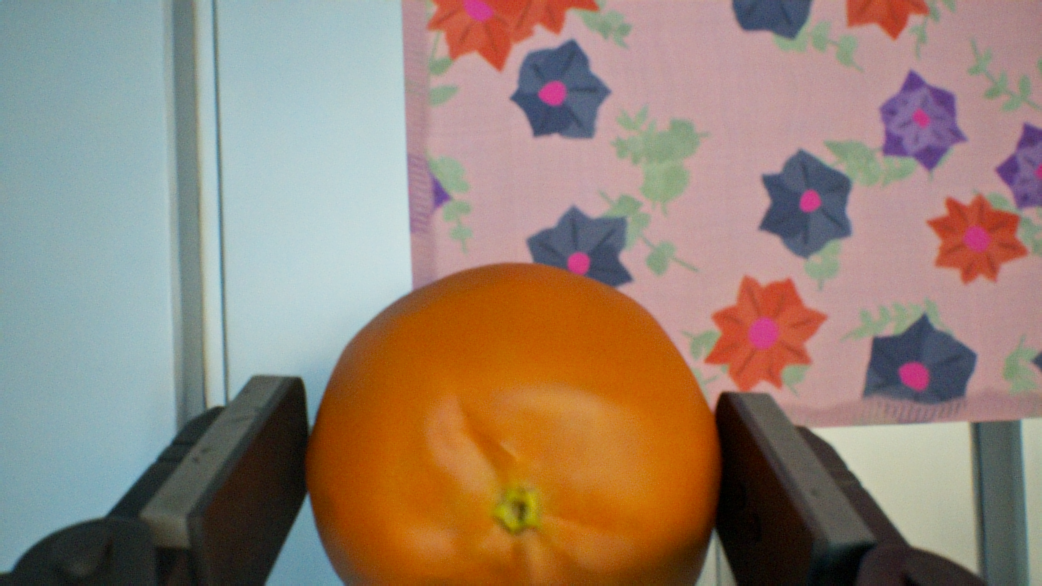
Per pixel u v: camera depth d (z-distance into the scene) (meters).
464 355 0.088
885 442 0.139
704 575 0.138
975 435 0.151
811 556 0.073
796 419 0.138
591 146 0.138
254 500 0.089
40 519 0.136
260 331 0.137
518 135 0.138
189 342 0.141
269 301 0.137
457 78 0.138
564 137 0.138
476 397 0.086
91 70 0.138
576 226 0.138
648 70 0.139
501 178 0.138
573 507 0.085
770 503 0.085
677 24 0.139
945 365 0.139
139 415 0.136
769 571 0.085
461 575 0.086
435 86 0.138
